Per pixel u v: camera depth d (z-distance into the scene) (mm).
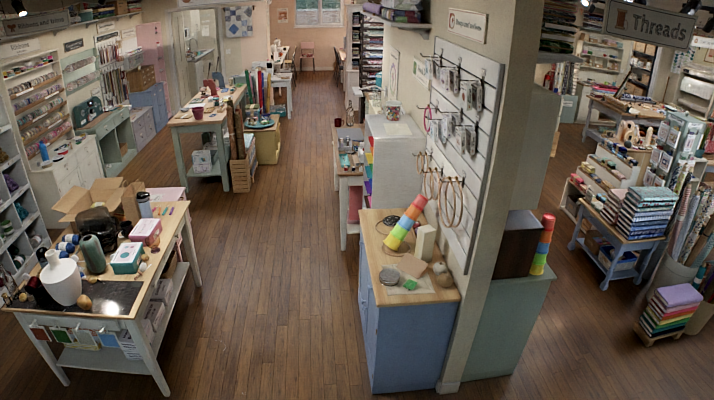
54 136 3900
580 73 7426
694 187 3893
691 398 2066
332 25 10674
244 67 7105
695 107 6705
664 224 2805
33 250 3289
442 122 2062
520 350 2297
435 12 2175
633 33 1226
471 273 1840
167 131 6580
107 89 5262
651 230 2812
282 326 2826
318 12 10455
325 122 6925
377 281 2060
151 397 2194
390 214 2652
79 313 1779
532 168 1632
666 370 2284
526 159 1607
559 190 4812
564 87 7220
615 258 2959
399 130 2639
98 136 4471
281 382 2393
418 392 2340
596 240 3417
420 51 2571
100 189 2658
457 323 2021
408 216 2213
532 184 1672
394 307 1955
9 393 2032
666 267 2719
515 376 2410
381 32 5641
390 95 3683
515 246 1877
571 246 3633
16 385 2088
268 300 3061
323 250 3659
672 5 2796
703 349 2410
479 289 1900
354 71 7194
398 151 2565
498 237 1749
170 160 5454
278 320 2877
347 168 3268
